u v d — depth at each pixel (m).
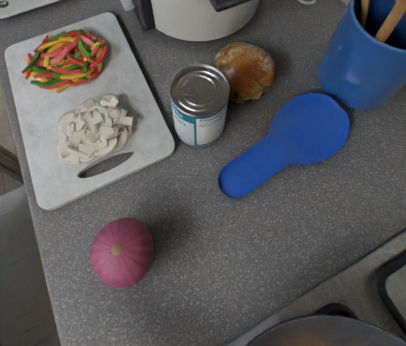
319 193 0.469
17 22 0.645
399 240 0.431
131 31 0.628
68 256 0.434
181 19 0.540
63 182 0.473
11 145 1.468
